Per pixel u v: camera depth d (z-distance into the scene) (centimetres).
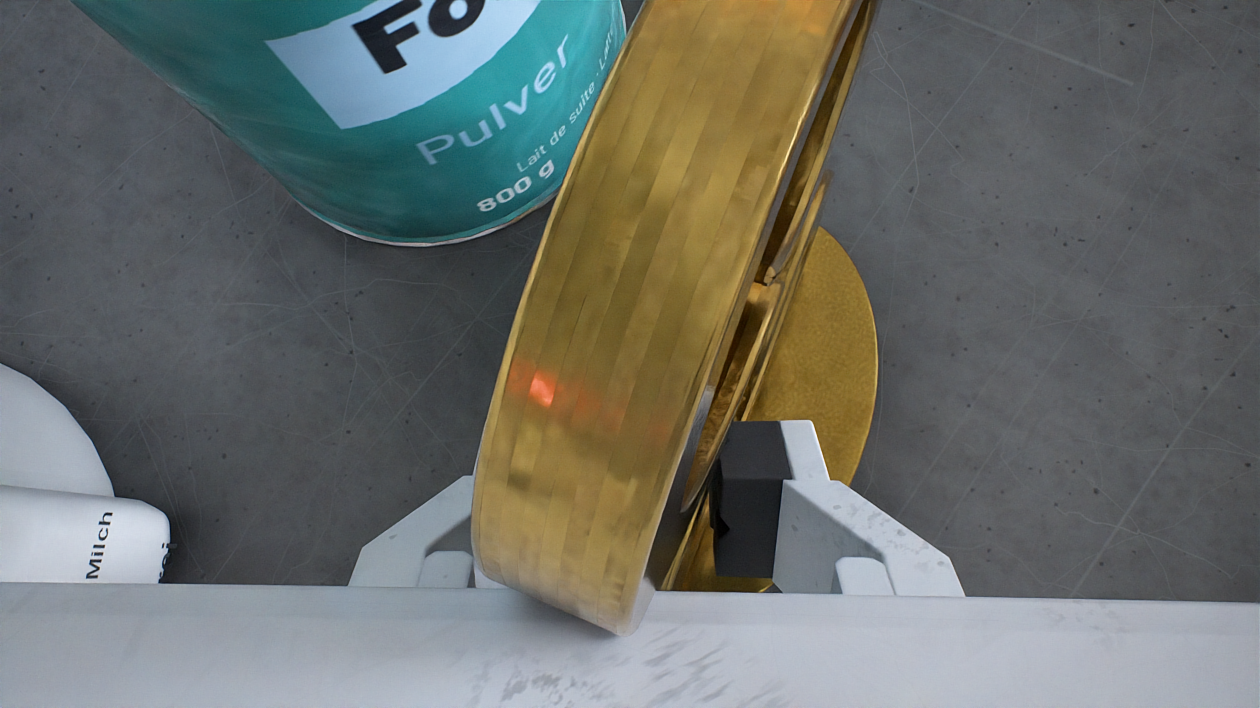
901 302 22.4
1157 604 9.9
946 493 21.4
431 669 9.1
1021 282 22.1
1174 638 9.4
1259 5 22.8
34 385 23.6
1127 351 21.6
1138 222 22.1
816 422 20.6
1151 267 21.9
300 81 16.0
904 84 23.4
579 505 7.4
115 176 25.5
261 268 24.5
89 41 26.5
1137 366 21.5
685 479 8.3
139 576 21.3
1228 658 9.2
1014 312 22.0
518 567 8.2
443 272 23.9
